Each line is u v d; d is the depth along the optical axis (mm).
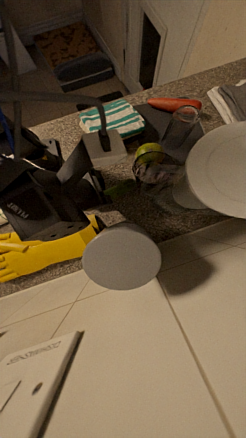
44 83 1321
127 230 102
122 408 68
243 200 113
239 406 56
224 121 360
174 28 631
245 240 204
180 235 348
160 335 99
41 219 104
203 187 113
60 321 159
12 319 206
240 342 78
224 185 113
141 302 143
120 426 62
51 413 75
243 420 53
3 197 112
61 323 154
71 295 220
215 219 350
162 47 728
